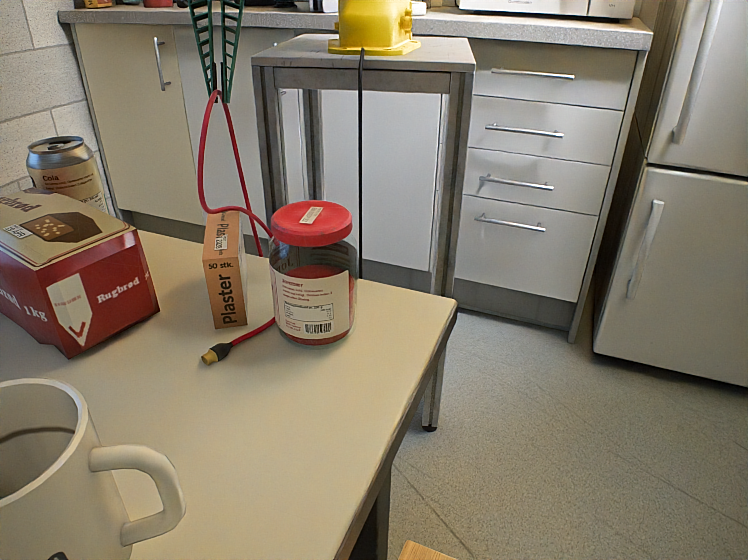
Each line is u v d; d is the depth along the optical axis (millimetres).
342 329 408
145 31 1645
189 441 331
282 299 393
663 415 1342
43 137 1760
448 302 475
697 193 1191
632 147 1554
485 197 1496
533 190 1423
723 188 1164
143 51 1686
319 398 367
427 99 1412
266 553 267
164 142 1841
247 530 278
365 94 1472
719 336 1333
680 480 1164
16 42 1595
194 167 1846
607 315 1429
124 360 399
